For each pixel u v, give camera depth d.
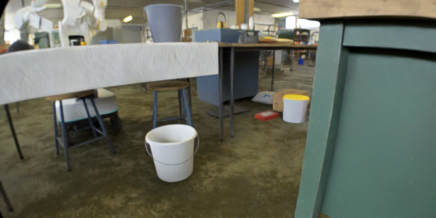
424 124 0.300
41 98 3.500
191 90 3.876
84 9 1.314
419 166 0.315
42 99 3.417
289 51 12.357
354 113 0.393
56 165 1.376
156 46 1.172
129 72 1.111
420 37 0.254
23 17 1.102
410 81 0.307
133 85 4.443
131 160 1.471
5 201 0.863
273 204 1.045
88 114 1.636
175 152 1.147
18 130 2.000
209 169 1.359
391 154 0.351
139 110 2.664
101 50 0.999
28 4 7.552
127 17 14.509
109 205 1.029
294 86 4.167
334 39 0.350
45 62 0.856
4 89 0.765
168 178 1.211
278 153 1.553
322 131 0.405
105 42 1.127
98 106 1.722
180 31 1.580
